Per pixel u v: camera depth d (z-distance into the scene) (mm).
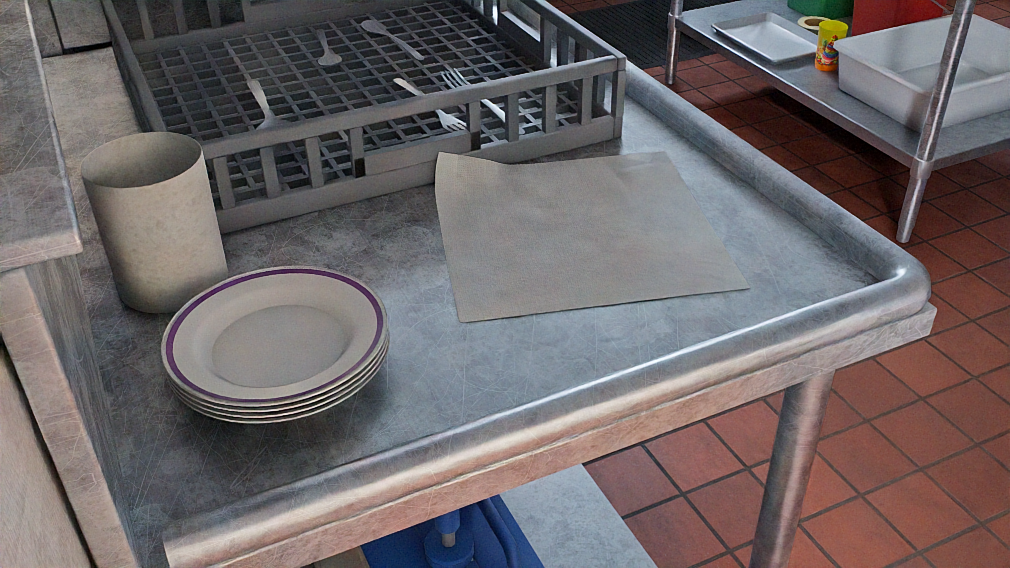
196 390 729
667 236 957
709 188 1033
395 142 1096
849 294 837
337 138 1127
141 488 701
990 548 1740
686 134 1119
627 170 1064
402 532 1095
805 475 1014
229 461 721
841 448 1943
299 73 1254
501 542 1030
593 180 1048
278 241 961
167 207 810
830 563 1718
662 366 762
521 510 1449
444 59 1302
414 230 974
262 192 1021
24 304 488
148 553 654
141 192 793
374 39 1342
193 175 820
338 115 959
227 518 644
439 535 1069
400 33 1358
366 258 935
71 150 1120
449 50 1320
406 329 846
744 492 1853
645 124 1155
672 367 762
